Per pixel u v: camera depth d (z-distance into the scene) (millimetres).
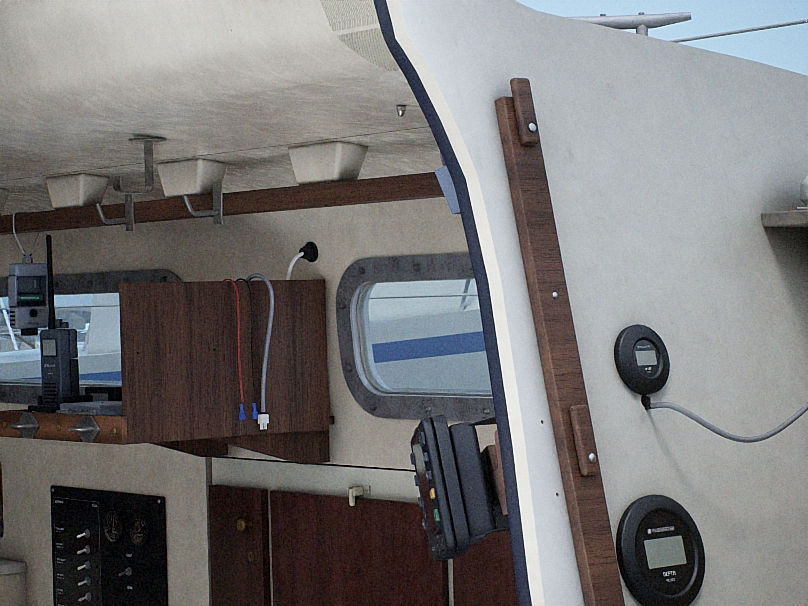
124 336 3036
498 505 2157
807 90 2317
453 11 1990
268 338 3176
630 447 2003
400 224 3122
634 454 2005
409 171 2972
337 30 2178
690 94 2186
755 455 2116
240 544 3502
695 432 2067
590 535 1921
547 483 1922
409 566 3159
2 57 2685
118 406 3159
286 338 3226
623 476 1988
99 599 3875
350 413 3274
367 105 2480
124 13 2442
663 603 1968
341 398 3287
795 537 2126
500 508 2154
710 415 2087
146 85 2507
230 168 3138
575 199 2036
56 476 3997
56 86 2628
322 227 3269
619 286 2047
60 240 3881
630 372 2014
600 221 2052
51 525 4006
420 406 3133
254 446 3219
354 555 3263
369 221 3176
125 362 3035
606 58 2114
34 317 3479
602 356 2008
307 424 3249
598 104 2090
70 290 3875
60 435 3164
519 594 1906
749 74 2257
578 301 2005
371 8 2120
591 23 2112
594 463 1931
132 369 3041
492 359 1948
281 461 3452
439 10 1978
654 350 2043
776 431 2036
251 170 3144
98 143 2943
